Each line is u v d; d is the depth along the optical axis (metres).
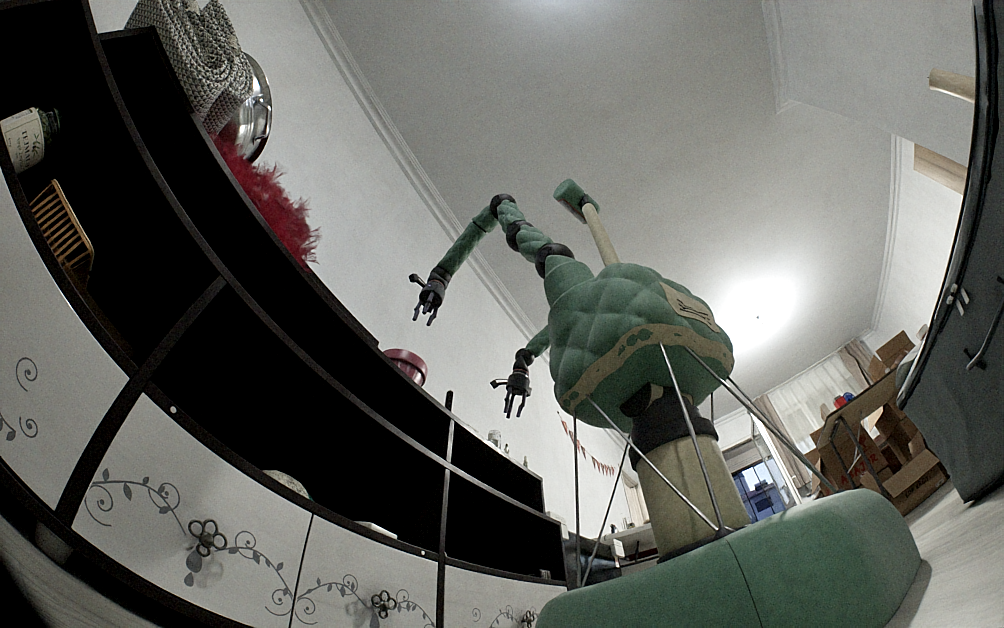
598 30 2.127
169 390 0.451
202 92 0.413
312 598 0.235
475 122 2.350
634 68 2.266
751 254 3.123
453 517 0.848
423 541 0.519
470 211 2.657
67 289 0.144
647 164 2.609
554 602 0.346
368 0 1.862
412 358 0.849
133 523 0.104
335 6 1.839
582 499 2.452
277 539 0.260
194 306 0.329
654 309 0.644
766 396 4.343
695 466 0.473
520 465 0.957
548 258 0.972
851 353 4.042
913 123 1.254
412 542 0.522
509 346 2.764
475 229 1.279
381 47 2.028
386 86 2.158
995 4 0.099
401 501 0.621
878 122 1.526
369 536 0.393
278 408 0.549
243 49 1.139
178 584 0.102
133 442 0.162
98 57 0.200
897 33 1.127
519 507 0.819
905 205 2.865
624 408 0.662
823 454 1.573
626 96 2.356
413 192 2.403
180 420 0.237
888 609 0.094
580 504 2.365
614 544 1.577
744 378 4.128
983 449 0.196
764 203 2.870
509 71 2.211
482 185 2.570
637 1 2.044
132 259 0.359
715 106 2.430
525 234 1.088
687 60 2.256
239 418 0.573
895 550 0.171
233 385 0.514
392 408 0.763
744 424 4.366
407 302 1.763
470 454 0.889
